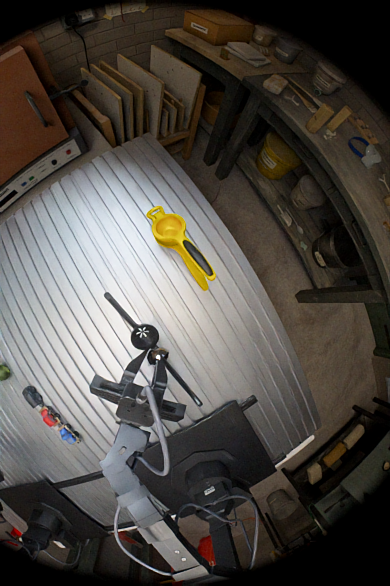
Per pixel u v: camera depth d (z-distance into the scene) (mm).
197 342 556
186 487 464
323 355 1427
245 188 1470
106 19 442
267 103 600
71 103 773
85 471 539
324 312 1439
